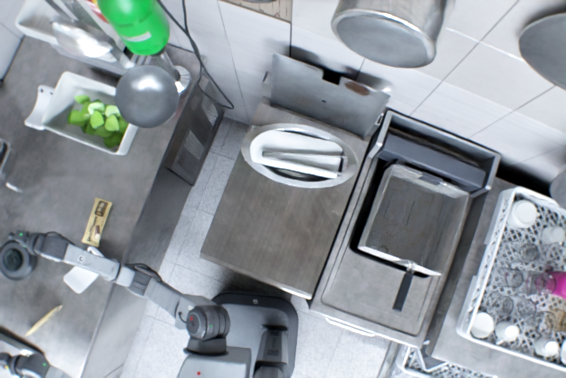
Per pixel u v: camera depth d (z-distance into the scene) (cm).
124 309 194.3
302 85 143.8
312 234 158.8
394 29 80.1
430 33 79.8
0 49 160.6
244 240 158.3
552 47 82.5
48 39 124.6
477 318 144.4
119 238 161.6
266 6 116.9
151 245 201.6
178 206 223.8
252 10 121.1
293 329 223.9
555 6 74.2
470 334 146.7
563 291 133.4
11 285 159.2
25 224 161.4
